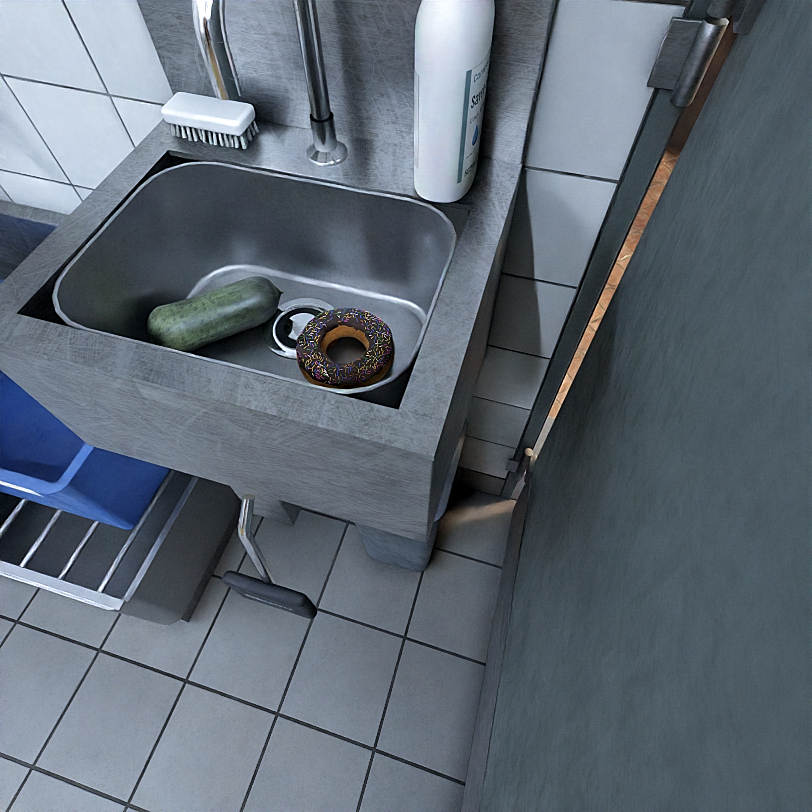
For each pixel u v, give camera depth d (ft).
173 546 3.080
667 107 1.512
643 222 5.808
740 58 1.211
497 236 1.563
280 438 1.347
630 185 1.727
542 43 1.451
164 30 1.742
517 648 2.346
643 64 1.455
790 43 0.958
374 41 1.573
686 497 0.924
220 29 1.084
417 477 1.295
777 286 0.784
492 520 4.000
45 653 3.554
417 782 3.148
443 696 3.380
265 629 3.607
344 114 1.791
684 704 0.774
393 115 1.742
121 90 2.028
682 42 1.365
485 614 3.640
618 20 1.392
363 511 1.644
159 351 1.344
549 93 1.582
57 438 3.246
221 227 1.976
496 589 3.729
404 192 1.681
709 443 0.883
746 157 1.026
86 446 2.379
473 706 3.350
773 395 0.723
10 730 3.328
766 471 0.697
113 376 1.332
